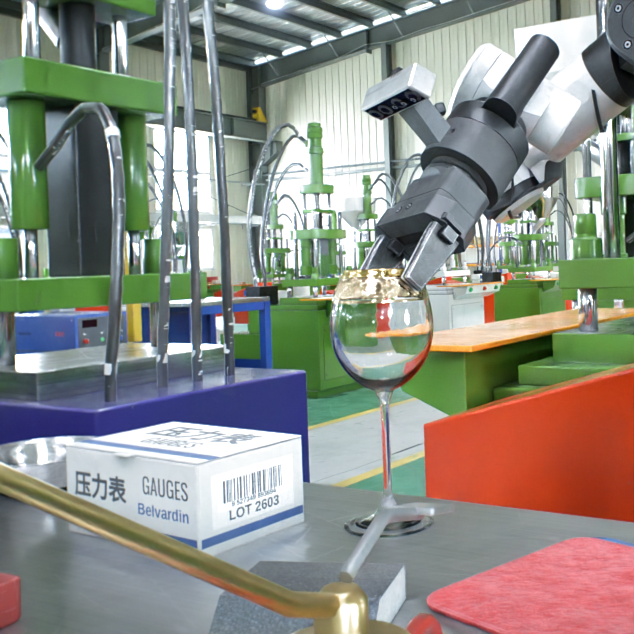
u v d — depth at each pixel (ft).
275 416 6.801
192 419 6.089
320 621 0.925
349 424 19.134
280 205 78.179
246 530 2.469
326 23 71.777
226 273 6.865
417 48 70.642
